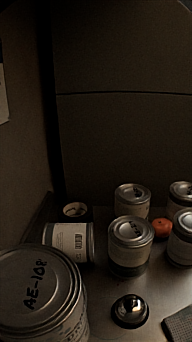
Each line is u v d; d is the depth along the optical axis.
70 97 0.638
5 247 0.461
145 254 0.436
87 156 0.732
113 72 0.584
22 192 0.564
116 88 0.607
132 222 0.484
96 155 0.726
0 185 0.448
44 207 0.677
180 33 0.493
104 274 0.487
